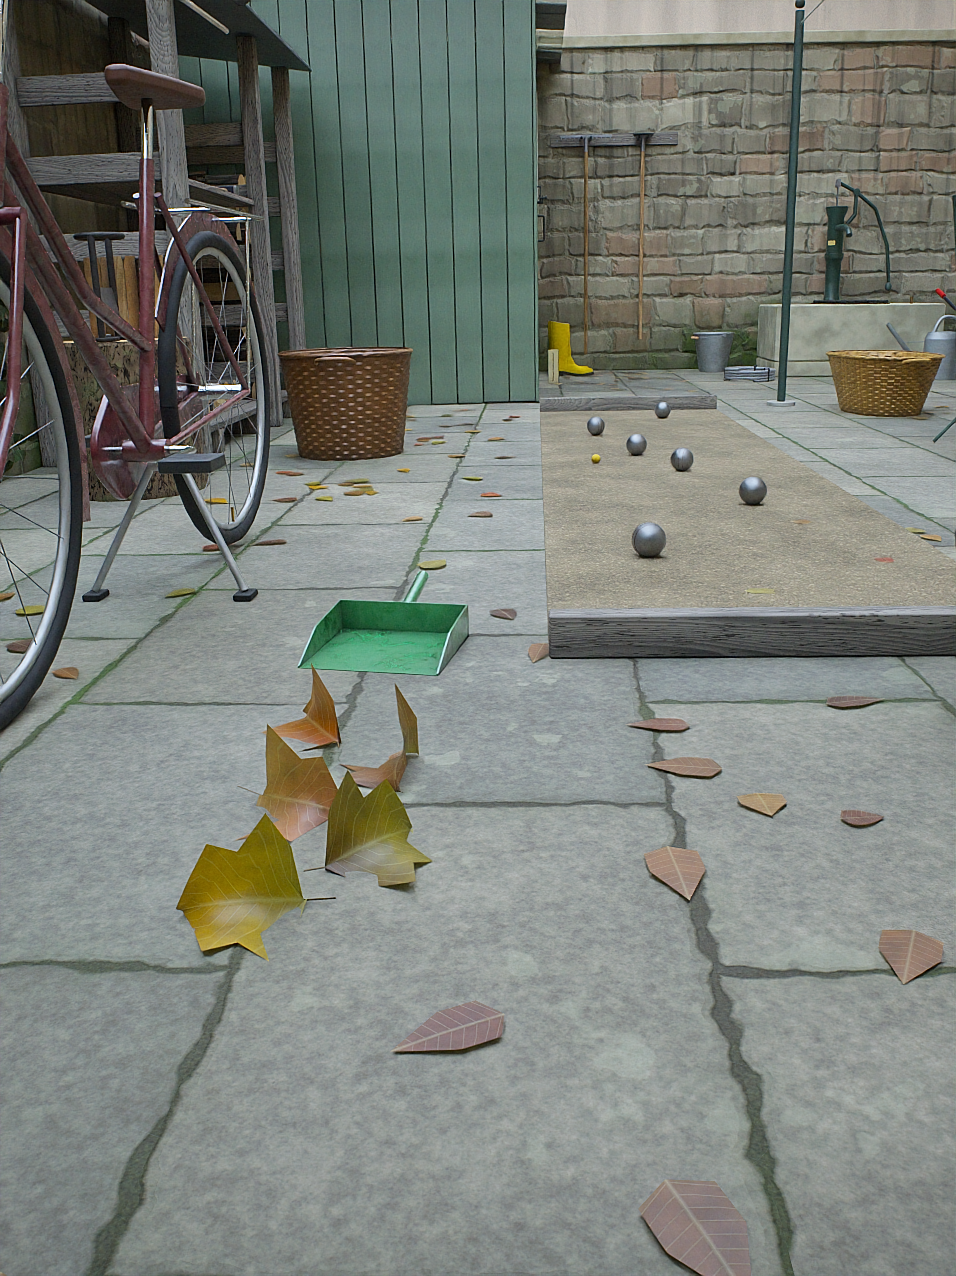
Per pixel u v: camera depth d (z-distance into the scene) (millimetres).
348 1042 809
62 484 1607
